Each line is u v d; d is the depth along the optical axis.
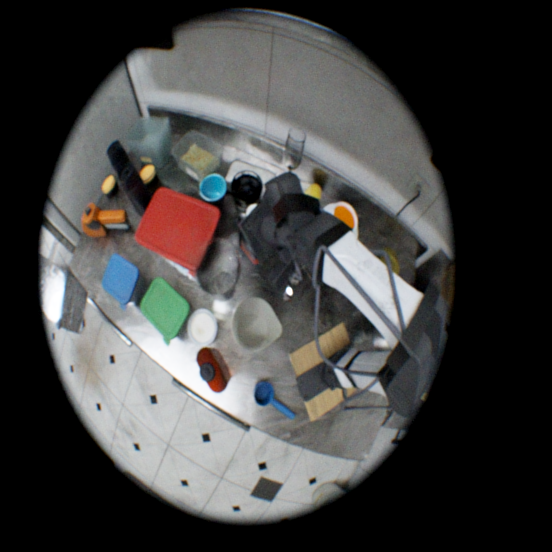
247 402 0.548
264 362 0.581
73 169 0.595
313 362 0.566
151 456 1.159
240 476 1.153
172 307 0.547
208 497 1.076
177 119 0.778
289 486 1.116
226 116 0.723
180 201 0.636
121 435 1.182
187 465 1.164
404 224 0.613
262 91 0.569
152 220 0.618
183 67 0.578
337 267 0.254
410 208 0.573
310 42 0.356
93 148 0.667
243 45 0.445
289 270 0.494
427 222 0.548
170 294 0.557
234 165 0.759
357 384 0.354
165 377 1.356
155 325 0.530
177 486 1.090
